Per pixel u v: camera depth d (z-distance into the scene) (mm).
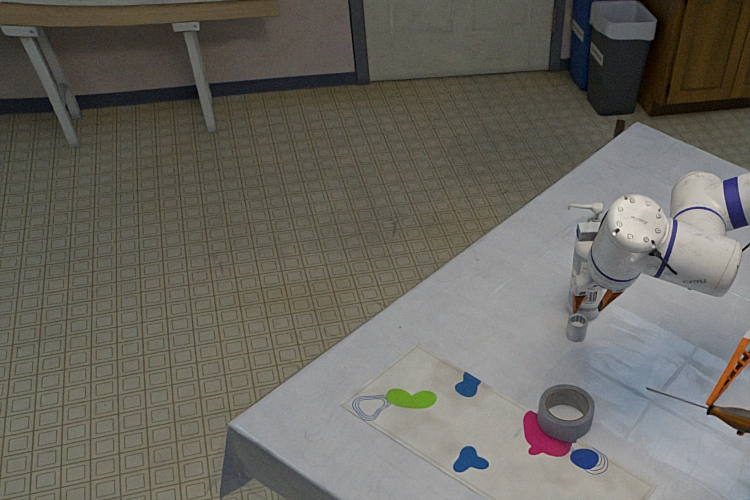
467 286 1717
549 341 1637
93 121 3193
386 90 3648
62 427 2190
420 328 1611
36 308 2472
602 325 1693
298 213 2962
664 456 1472
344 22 3416
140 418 2248
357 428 1420
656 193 2061
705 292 1267
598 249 1254
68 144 3067
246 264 2737
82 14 2716
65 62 3091
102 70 3164
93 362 2359
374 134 3388
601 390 1564
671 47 3490
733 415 1087
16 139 3044
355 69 3612
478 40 3713
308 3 3296
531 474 1400
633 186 2069
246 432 1381
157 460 2164
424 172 3251
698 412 1559
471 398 1500
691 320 1743
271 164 3146
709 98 3760
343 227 2943
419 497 1340
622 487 1408
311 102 3494
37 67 2801
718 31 3506
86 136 3118
